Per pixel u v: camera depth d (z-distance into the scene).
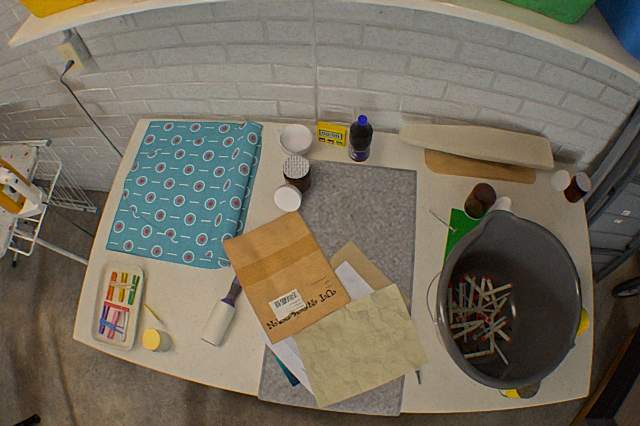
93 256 0.933
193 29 0.788
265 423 1.378
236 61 0.890
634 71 0.350
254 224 0.955
